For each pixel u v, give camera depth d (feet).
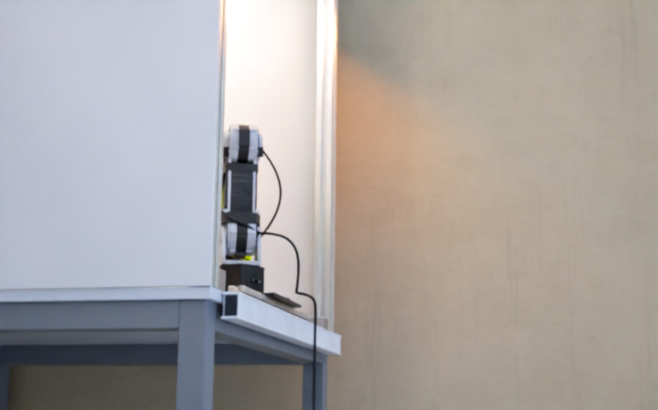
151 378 9.861
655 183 9.264
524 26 9.765
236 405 9.651
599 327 9.133
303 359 8.364
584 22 9.658
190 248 6.276
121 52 6.611
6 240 6.534
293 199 9.283
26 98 6.689
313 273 8.987
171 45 6.549
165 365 9.857
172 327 6.264
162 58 6.545
